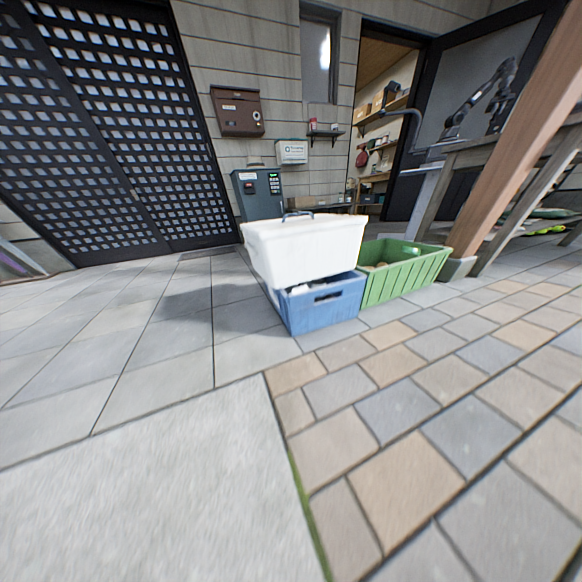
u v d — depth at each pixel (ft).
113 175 4.729
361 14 4.625
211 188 5.791
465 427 1.210
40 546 0.908
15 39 3.262
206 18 3.809
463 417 1.262
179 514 0.967
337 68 5.137
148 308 3.024
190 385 1.655
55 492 1.082
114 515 0.982
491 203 2.223
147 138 4.642
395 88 3.650
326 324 2.156
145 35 3.779
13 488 1.113
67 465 1.195
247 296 3.125
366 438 1.199
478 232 2.453
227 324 2.448
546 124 1.722
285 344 2.027
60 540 0.920
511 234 2.563
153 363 1.942
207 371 1.780
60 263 5.298
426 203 4.791
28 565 0.861
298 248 1.576
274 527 0.905
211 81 4.341
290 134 5.555
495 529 0.847
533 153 1.904
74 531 0.943
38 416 1.507
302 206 6.140
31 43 3.332
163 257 6.132
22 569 0.852
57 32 3.430
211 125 4.785
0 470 1.209
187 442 1.260
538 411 1.259
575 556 0.780
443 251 2.401
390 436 1.197
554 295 2.456
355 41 4.879
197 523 0.935
